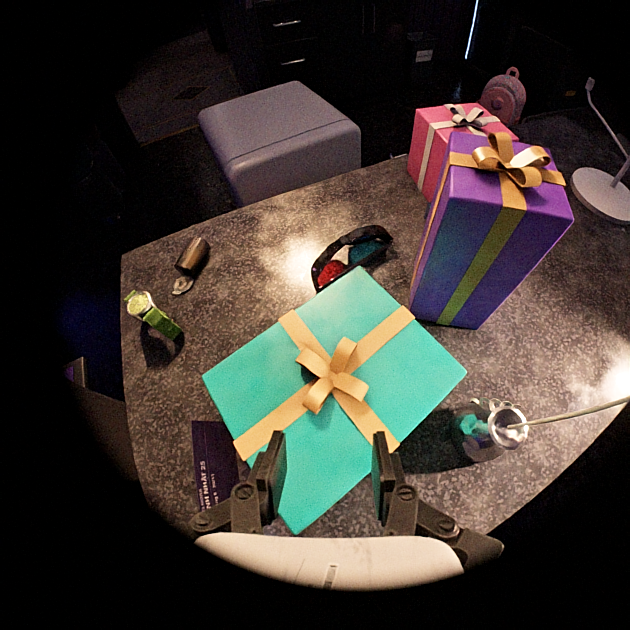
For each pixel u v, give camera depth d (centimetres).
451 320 36.5
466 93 239.6
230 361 25.4
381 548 8.3
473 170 21.9
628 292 40.5
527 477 27.6
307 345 26.2
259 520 9.8
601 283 41.5
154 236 145.3
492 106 177.7
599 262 43.8
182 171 177.3
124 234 146.8
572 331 37.1
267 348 26.1
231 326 38.0
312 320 27.7
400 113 214.9
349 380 23.1
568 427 30.2
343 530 25.4
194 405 32.2
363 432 22.1
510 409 24.2
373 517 26.1
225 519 10.0
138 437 29.6
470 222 21.8
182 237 47.2
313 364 23.9
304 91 102.4
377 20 168.5
